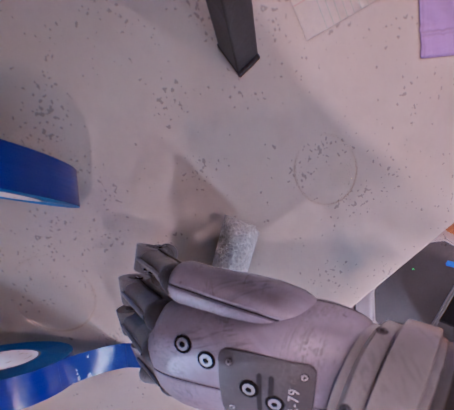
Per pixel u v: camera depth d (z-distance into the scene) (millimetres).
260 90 213
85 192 220
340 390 75
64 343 246
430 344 70
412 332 75
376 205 248
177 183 225
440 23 213
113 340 256
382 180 243
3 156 146
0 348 226
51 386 205
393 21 211
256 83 212
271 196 236
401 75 221
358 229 252
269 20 202
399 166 241
